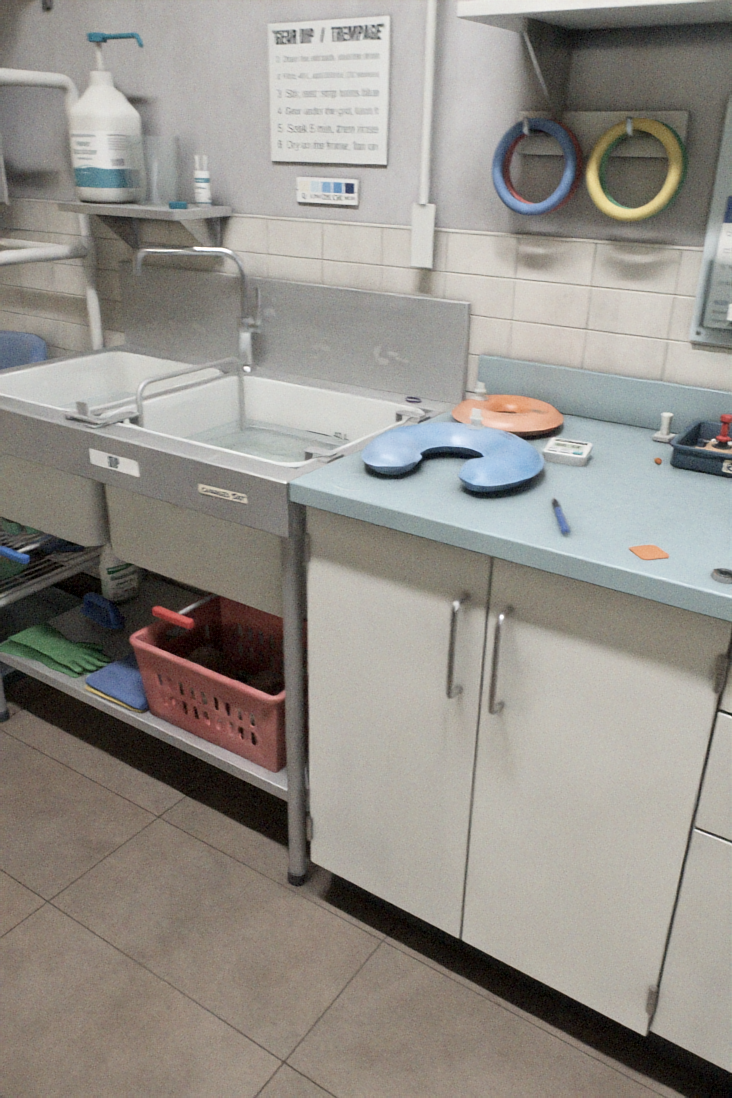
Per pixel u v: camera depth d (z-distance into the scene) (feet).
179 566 5.754
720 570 3.597
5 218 8.258
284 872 6.071
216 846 6.284
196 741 6.306
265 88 6.267
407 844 5.090
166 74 6.704
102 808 6.621
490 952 5.004
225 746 6.209
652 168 5.037
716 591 3.479
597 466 4.823
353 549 4.574
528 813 4.508
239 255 6.659
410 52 5.597
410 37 5.565
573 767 4.256
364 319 6.377
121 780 6.913
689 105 4.829
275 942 5.538
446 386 6.185
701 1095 4.687
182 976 5.301
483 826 4.712
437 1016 5.086
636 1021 4.569
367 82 5.800
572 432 5.393
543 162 5.364
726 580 3.534
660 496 4.421
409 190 5.913
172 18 6.507
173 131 6.847
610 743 4.093
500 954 4.964
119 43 6.855
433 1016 5.086
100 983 5.246
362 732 4.989
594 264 5.388
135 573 8.163
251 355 6.939
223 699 5.982
